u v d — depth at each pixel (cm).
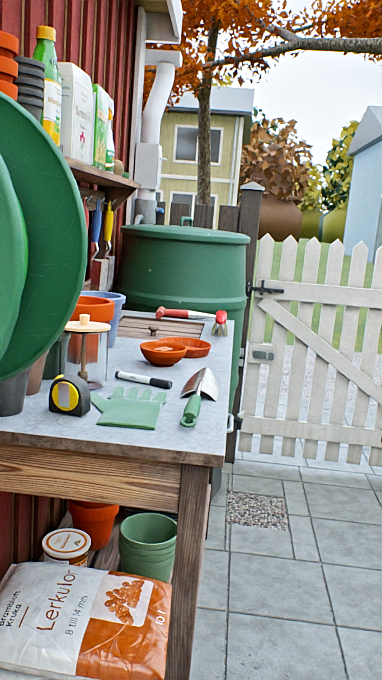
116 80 232.2
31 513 181.5
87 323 119.0
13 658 114.2
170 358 140.1
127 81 248.1
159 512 186.8
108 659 113.3
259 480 286.9
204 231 227.3
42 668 113.5
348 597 201.3
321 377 293.4
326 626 185.7
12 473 99.1
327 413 399.1
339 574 214.3
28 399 111.2
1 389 99.2
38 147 61.3
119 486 97.8
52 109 119.4
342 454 328.5
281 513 256.6
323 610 193.4
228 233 231.9
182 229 227.0
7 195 43.3
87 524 171.1
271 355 288.2
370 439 295.3
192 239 220.7
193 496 96.1
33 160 61.6
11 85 93.5
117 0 226.4
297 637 179.7
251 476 291.3
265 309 287.0
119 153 253.8
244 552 223.4
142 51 262.4
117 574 134.6
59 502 213.2
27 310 65.0
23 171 62.0
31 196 62.4
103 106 155.6
